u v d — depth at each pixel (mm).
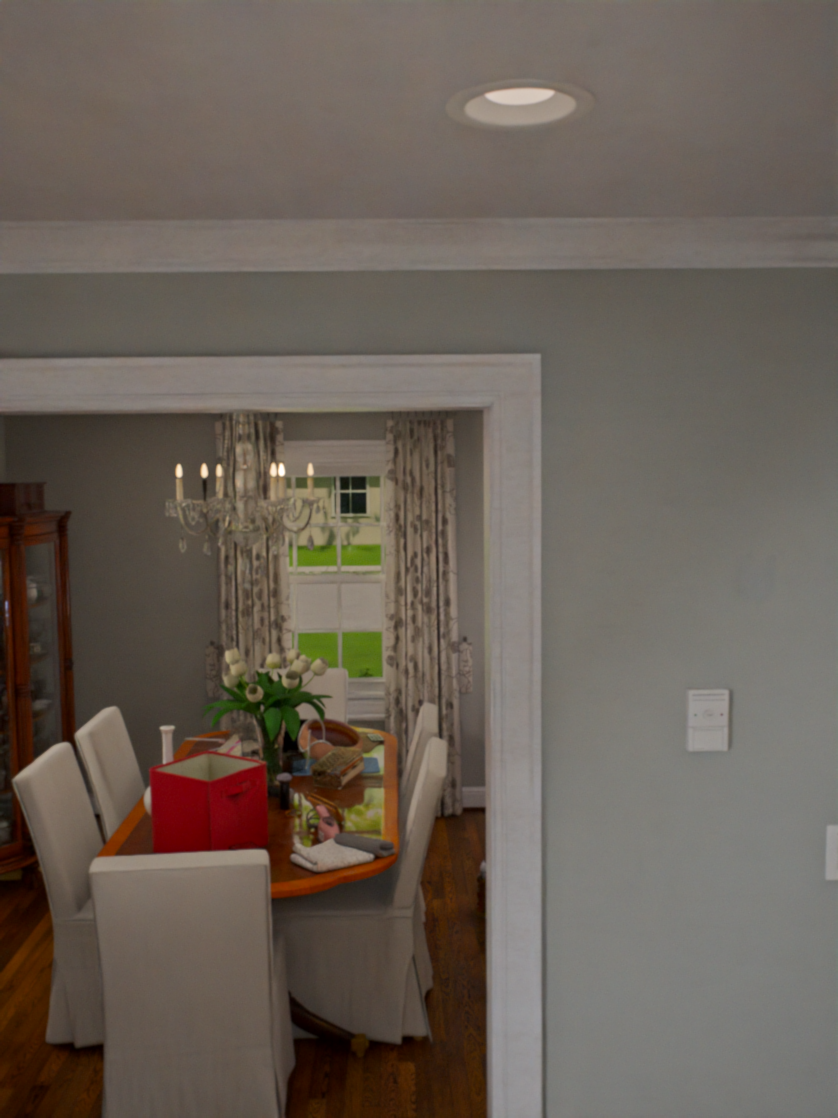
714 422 2103
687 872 2182
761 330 2090
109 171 1650
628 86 1307
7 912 4946
